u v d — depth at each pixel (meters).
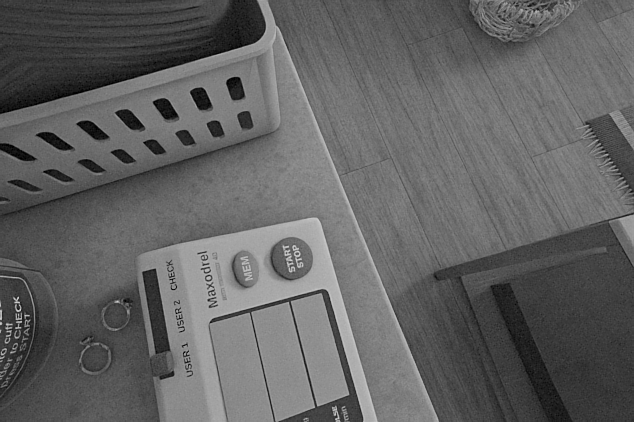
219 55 0.222
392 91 1.337
